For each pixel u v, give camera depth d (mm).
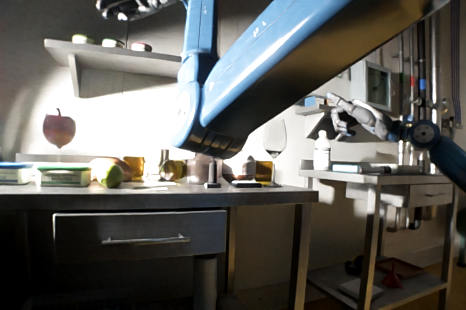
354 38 224
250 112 335
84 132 1152
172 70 1175
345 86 1750
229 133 383
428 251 2210
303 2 224
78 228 527
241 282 1480
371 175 1058
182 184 825
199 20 515
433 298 1628
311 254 1672
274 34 252
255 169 903
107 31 1171
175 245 609
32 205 506
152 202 604
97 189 613
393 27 211
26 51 1043
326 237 1717
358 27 213
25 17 1035
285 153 1568
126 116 1222
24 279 977
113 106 1198
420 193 1209
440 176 1229
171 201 622
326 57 247
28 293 984
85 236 533
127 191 607
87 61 1044
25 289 978
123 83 1214
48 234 1099
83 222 531
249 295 1483
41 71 1070
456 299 1611
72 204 537
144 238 582
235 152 422
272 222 1547
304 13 220
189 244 622
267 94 301
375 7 194
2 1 1000
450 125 2178
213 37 494
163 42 1276
